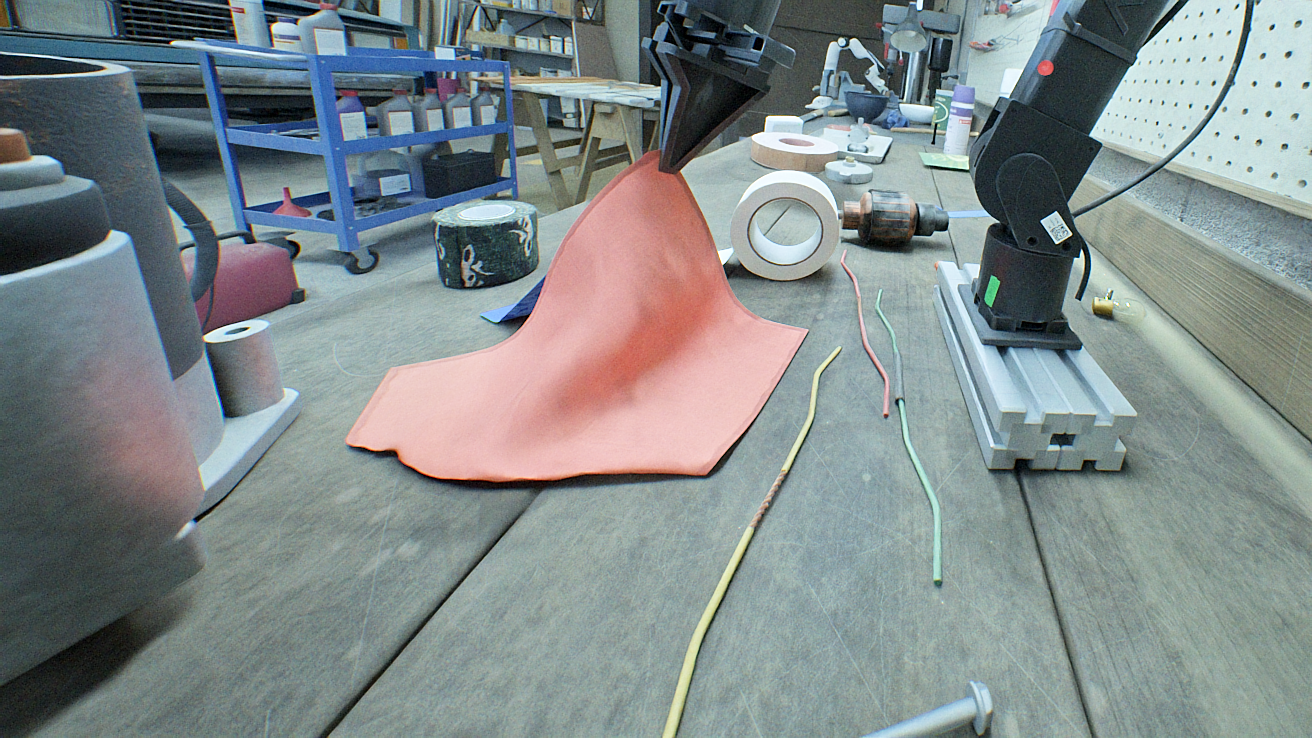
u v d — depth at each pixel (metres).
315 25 1.499
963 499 0.208
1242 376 0.334
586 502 0.183
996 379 0.236
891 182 0.800
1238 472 0.247
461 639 0.138
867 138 1.107
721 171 0.714
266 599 0.141
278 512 0.165
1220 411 0.297
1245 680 0.155
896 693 0.139
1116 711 0.143
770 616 0.154
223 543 0.153
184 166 2.454
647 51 0.257
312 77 1.486
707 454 0.204
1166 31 0.524
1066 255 0.247
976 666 0.149
